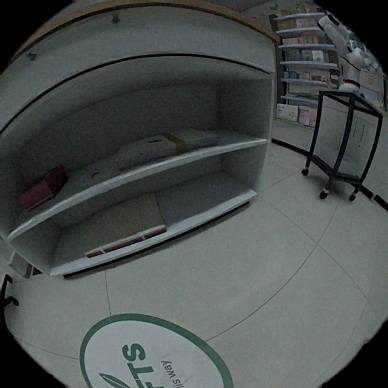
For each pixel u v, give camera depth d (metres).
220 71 0.298
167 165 0.352
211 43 0.174
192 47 0.172
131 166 0.356
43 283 0.324
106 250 0.442
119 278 0.449
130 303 0.365
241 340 0.235
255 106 0.444
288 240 0.509
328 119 0.719
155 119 0.546
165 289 0.418
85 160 0.483
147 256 0.541
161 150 0.369
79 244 0.481
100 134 0.461
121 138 0.522
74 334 0.183
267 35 0.165
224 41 0.176
